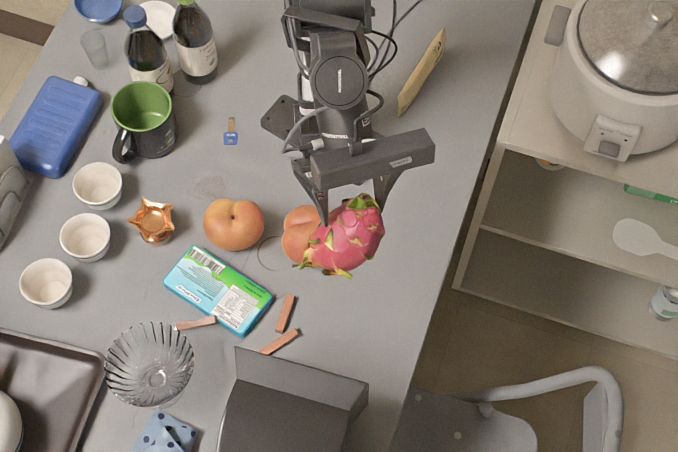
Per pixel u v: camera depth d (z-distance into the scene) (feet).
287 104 5.433
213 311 4.891
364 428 4.720
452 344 7.461
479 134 5.420
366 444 4.689
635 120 5.079
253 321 4.880
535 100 5.597
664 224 6.443
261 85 5.525
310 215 4.923
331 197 5.238
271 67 5.577
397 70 5.586
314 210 4.945
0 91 8.317
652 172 5.415
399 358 4.870
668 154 5.464
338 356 4.868
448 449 5.628
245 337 4.900
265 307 4.930
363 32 3.384
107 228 4.947
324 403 4.232
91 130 5.379
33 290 4.924
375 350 4.884
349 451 4.673
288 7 3.382
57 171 5.179
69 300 4.965
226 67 5.570
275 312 4.958
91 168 5.118
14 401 4.561
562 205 6.487
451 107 5.490
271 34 5.671
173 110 5.155
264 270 5.053
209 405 4.753
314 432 4.189
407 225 5.177
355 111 3.505
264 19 5.714
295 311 4.962
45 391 4.760
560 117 5.439
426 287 5.032
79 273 5.027
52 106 5.304
